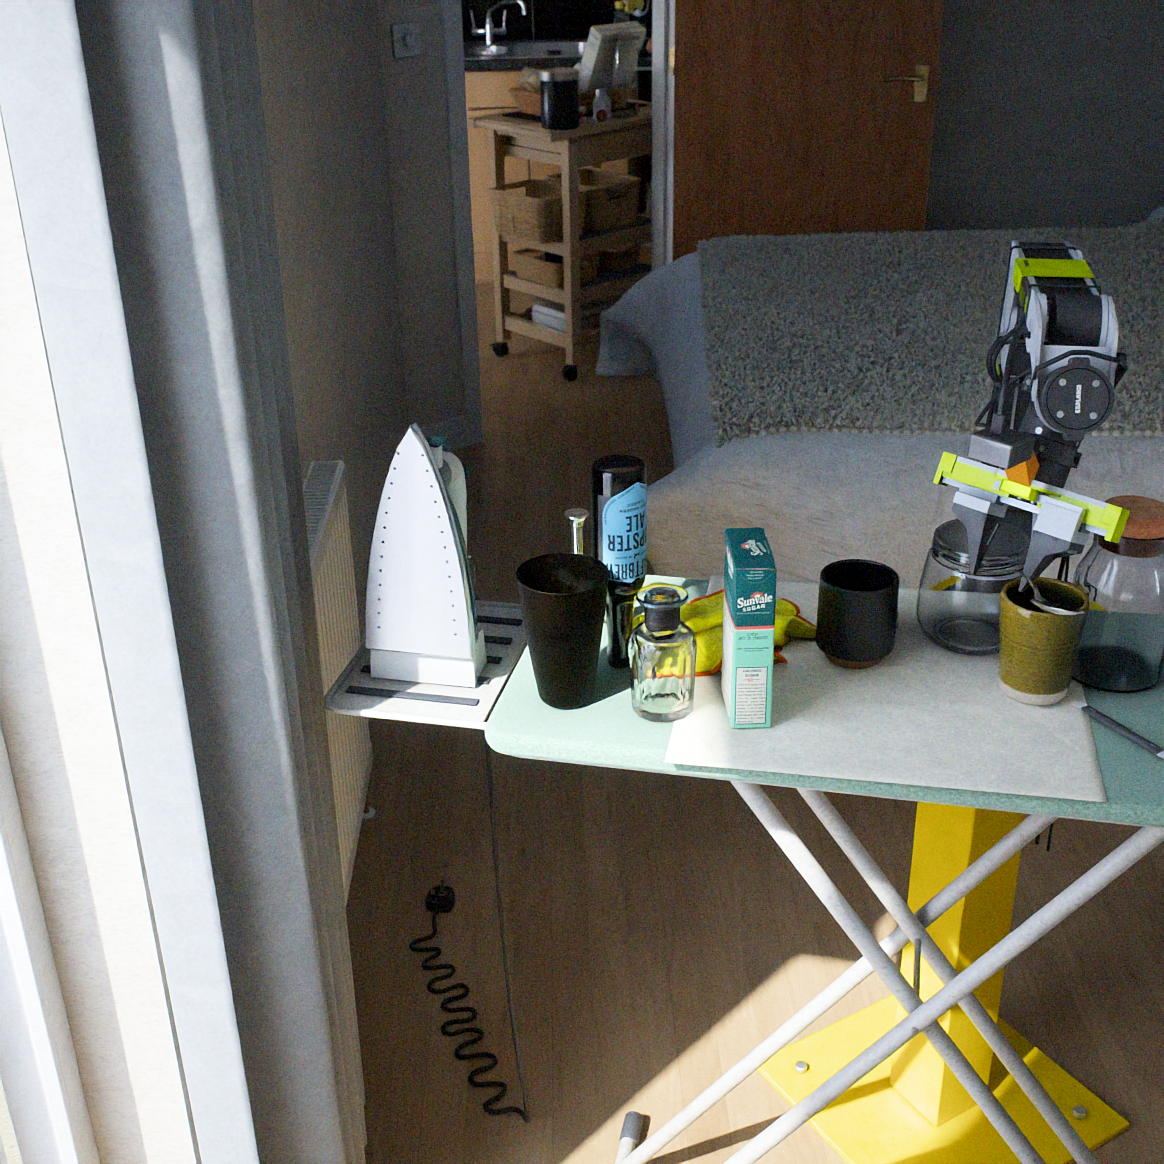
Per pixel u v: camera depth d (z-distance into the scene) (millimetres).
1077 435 1318
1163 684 1510
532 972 2461
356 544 3250
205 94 1205
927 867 2000
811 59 4486
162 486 1331
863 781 1380
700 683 1528
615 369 4279
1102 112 4882
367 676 1614
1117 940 2505
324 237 2910
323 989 1628
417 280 4288
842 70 4480
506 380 5149
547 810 2870
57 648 1435
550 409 4880
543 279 5104
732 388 2989
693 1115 1978
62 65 1132
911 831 2788
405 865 2724
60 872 1554
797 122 4575
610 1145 2133
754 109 4587
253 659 1424
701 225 4782
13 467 1351
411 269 4262
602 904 2614
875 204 4632
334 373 2994
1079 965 2451
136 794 1440
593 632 1442
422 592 1545
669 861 2720
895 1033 1627
